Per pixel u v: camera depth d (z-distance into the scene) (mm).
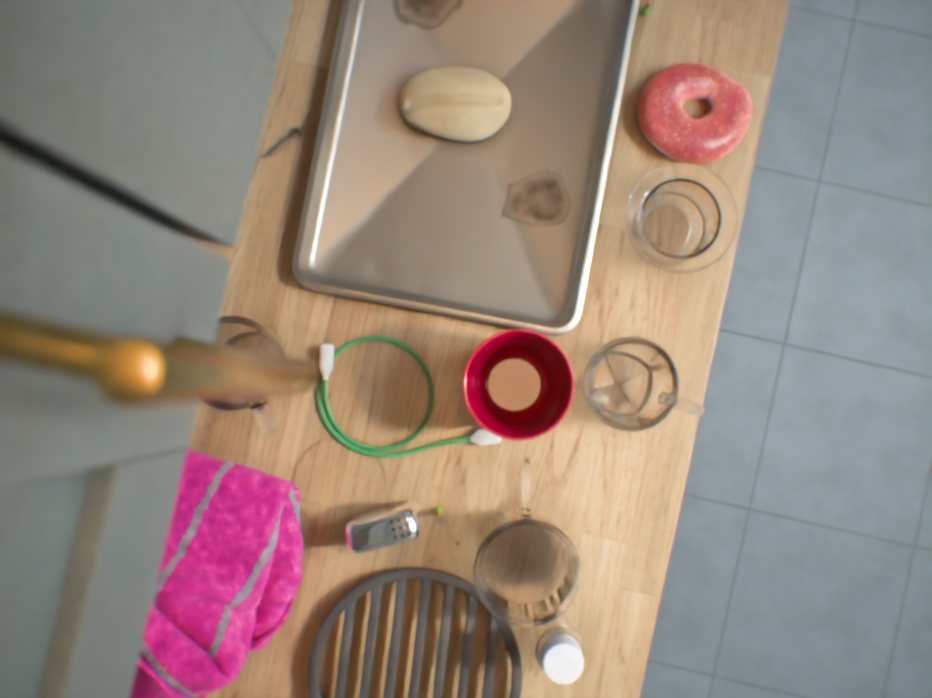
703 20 861
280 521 811
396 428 849
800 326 1762
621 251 854
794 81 1778
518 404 842
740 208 855
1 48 177
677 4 862
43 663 286
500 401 842
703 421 1757
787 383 1759
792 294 1765
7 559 246
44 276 214
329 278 851
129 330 272
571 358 851
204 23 277
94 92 218
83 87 212
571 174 855
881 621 1744
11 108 185
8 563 247
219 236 337
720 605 1745
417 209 854
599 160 846
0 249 193
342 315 853
